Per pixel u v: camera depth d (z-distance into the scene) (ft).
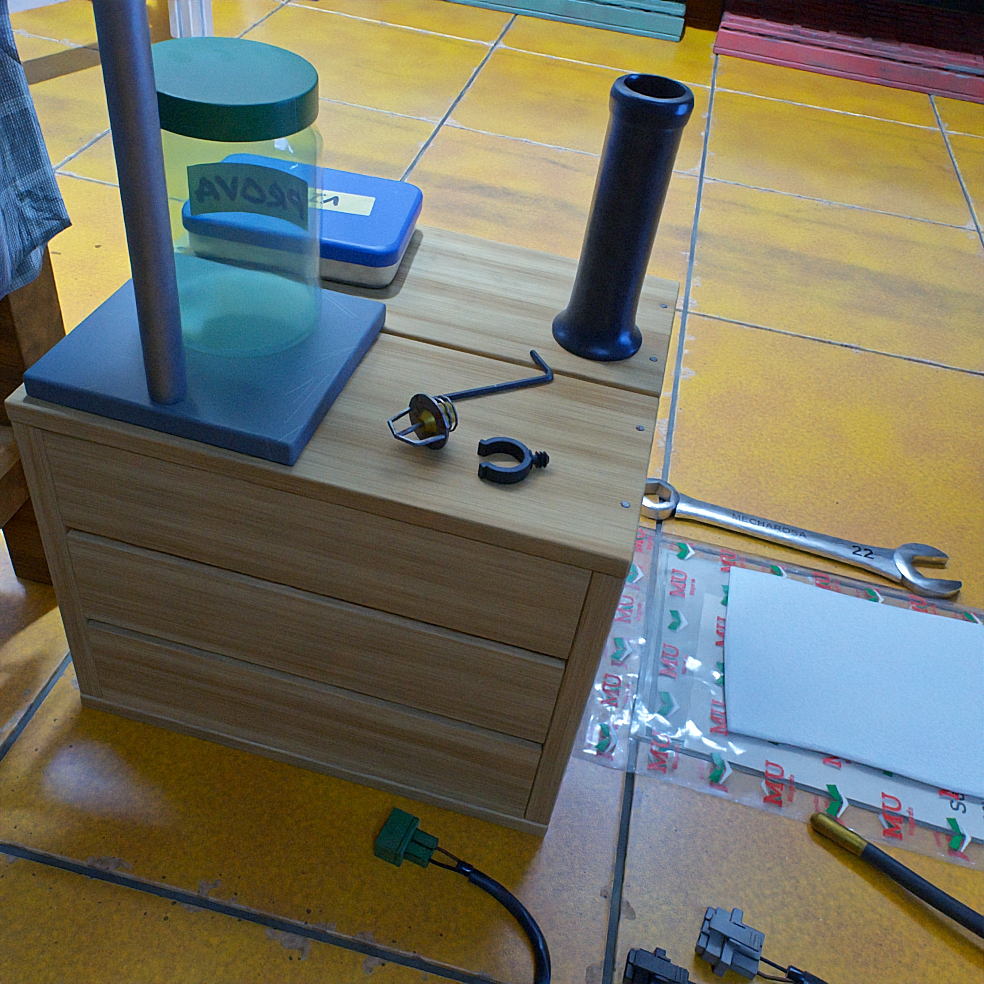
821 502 2.502
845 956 1.627
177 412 1.300
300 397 1.356
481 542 1.295
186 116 1.171
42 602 1.972
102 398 1.311
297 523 1.356
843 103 4.821
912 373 3.021
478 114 4.185
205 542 1.429
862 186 4.076
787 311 3.222
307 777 1.750
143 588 1.536
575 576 1.292
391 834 1.636
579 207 3.626
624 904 1.645
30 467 1.415
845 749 1.898
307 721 1.664
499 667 1.450
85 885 1.566
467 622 1.403
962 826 1.822
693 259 3.436
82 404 1.327
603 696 1.961
